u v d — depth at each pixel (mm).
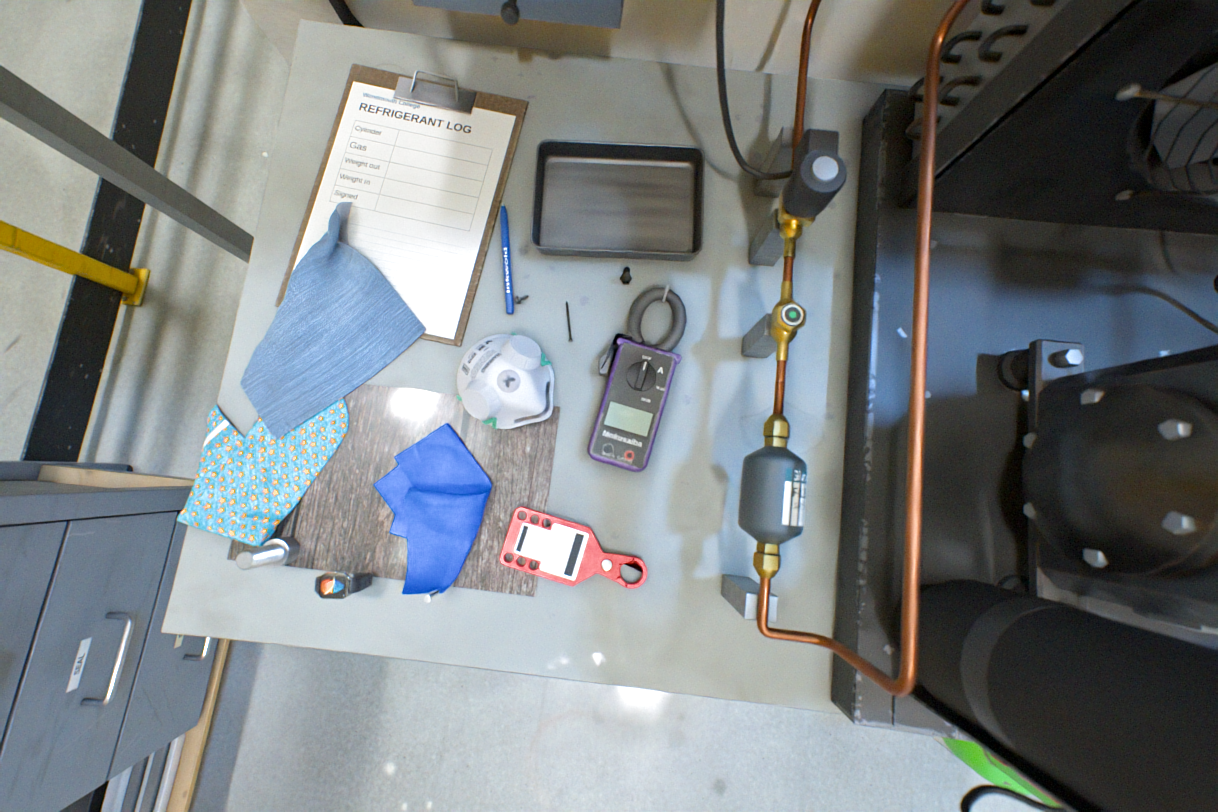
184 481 1152
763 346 548
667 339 577
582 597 558
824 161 436
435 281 602
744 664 549
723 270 610
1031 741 334
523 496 572
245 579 560
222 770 1270
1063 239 563
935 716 494
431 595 518
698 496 574
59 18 1547
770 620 465
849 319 602
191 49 1537
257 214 1468
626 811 1258
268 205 620
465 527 551
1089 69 380
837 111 639
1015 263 560
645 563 564
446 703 1290
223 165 1488
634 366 558
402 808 1258
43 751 776
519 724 1284
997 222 566
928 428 535
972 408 538
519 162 629
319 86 642
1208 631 405
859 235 606
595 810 1258
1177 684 270
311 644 551
